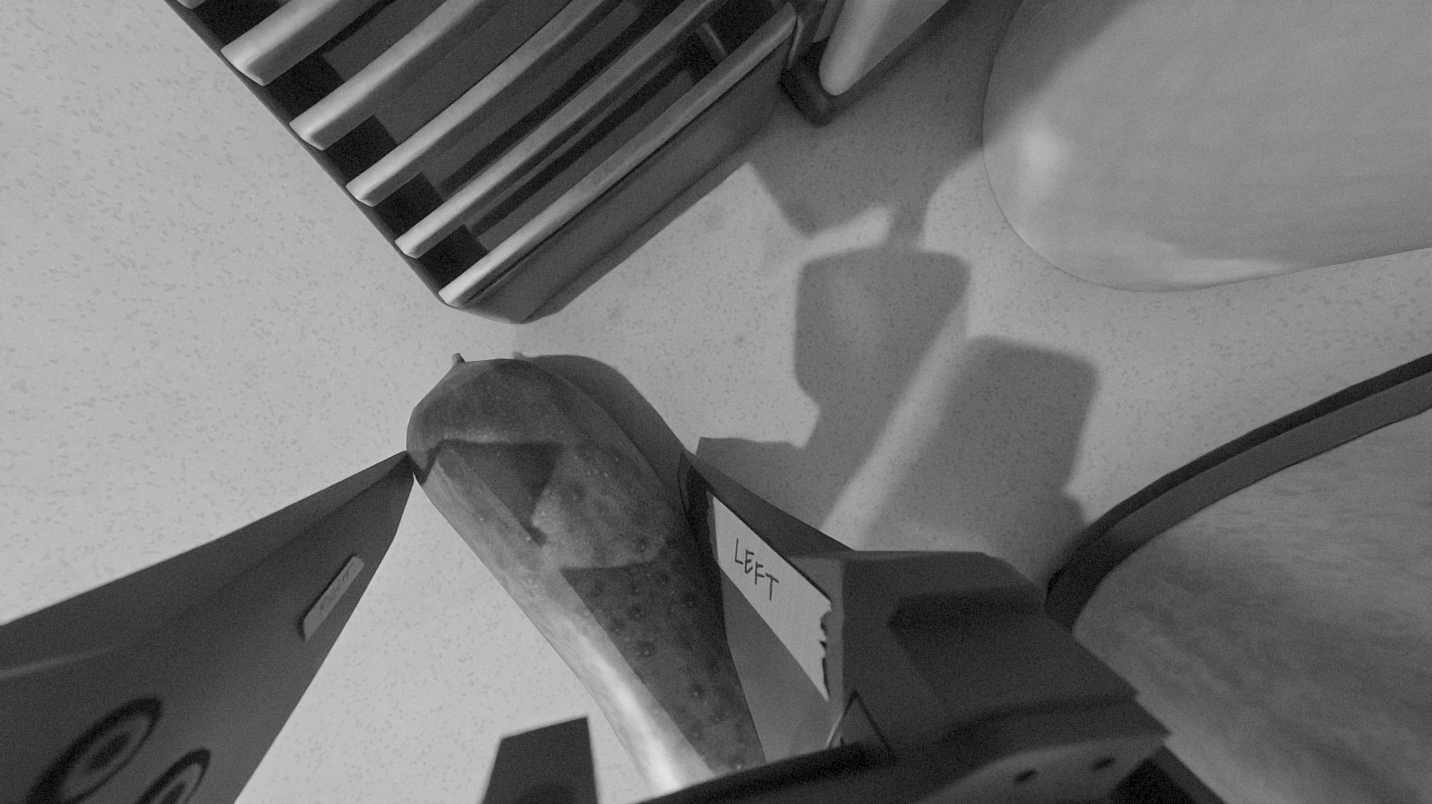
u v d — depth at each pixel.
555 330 0.144
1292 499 0.125
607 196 0.108
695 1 0.101
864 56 0.107
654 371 0.145
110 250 0.142
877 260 0.144
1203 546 0.125
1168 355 0.147
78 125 0.140
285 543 0.069
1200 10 0.094
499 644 0.151
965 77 0.141
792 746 0.080
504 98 0.104
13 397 0.144
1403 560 0.107
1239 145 0.097
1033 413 0.148
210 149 0.140
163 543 0.147
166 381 0.144
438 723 0.153
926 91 0.141
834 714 0.068
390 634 0.150
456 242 0.137
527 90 0.135
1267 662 0.106
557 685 0.152
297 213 0.141
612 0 0.103
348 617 0.088
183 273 0.142
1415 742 0.093
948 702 0.050
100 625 0.055
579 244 0.119
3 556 0.147
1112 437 0.149
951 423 0.148
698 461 0.121
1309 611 0.107
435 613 0.150
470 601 0.150
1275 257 0.116
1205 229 0.112
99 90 0.139
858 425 0.148
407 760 0.153
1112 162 0.112
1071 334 0.146
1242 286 0.146
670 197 0.133
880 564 0.060
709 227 0.143
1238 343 0.147
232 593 0.062
